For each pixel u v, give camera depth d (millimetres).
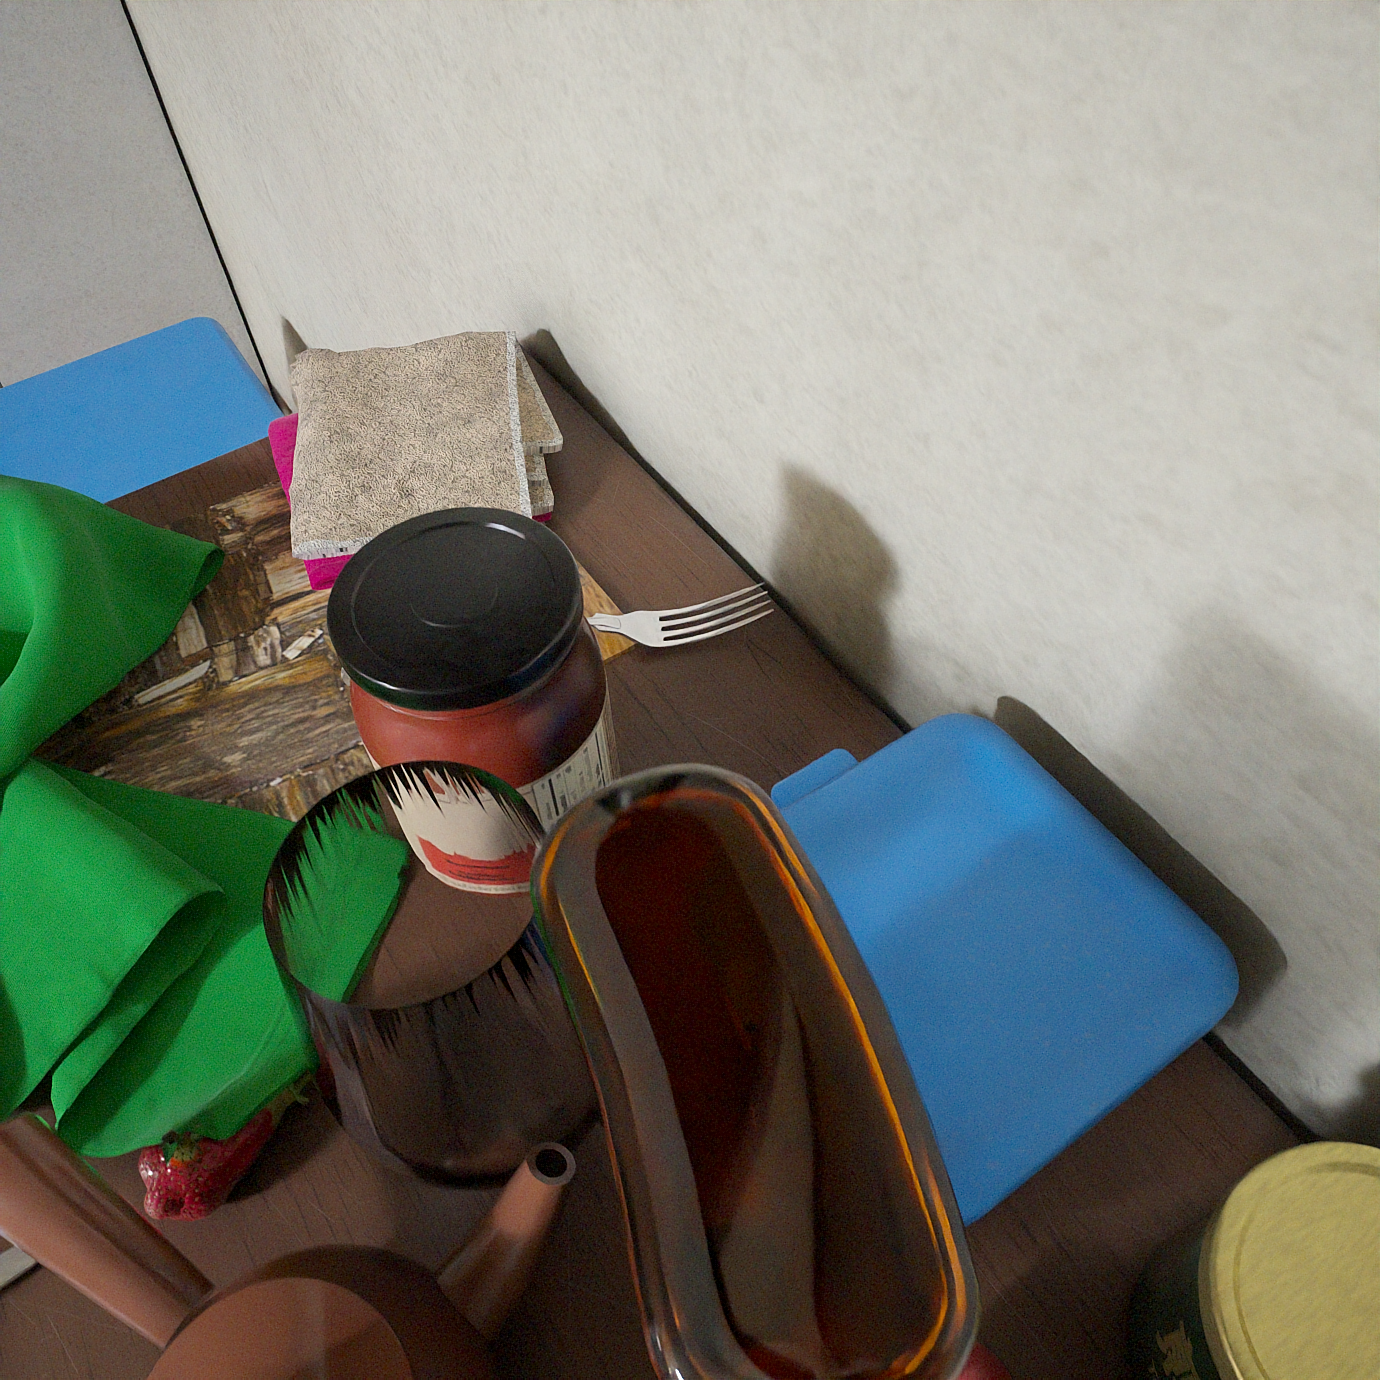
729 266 400
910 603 402
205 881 383
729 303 412
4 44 1152
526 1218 281
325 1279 271
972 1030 295
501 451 510
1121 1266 318
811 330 375
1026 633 351
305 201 904
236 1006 373
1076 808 333
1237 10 205
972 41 261
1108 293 262
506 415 526
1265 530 255
